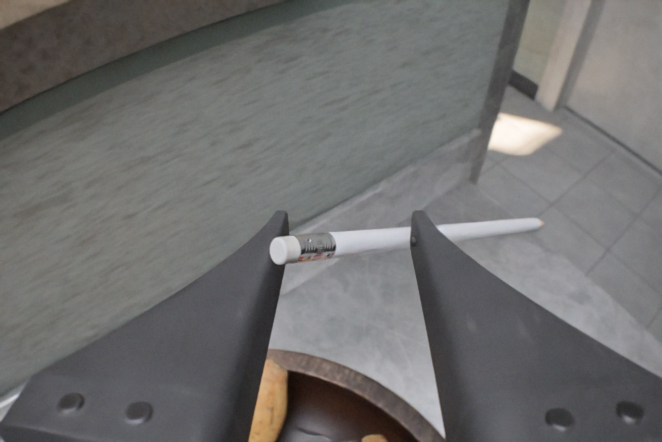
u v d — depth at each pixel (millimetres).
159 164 286
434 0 339
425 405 387
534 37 1998
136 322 84
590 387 63
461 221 527
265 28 267
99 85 225
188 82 260
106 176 265
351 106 365
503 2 396
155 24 223
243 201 360
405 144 453
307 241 110
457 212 536
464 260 103
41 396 65
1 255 247
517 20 429
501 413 61
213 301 91
